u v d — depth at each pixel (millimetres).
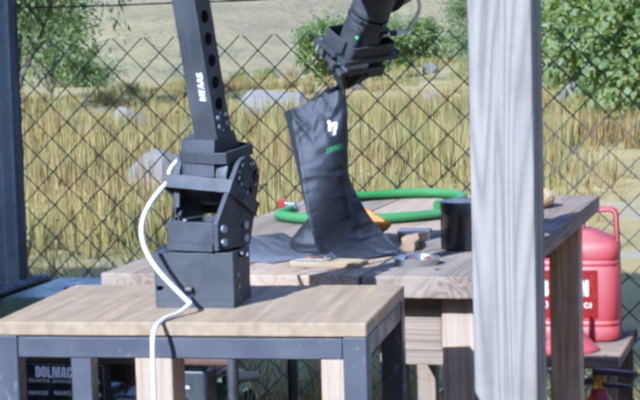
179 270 2195
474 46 2294
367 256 2643
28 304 4052
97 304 2246
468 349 2479
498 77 2290
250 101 27916
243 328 2080
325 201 2633
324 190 2633
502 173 2301
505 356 2324
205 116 2213
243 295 2231
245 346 2083
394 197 3503
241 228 2223
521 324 2314
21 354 2133
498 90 2292
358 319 2081
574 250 3401
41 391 4009
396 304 2274
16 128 4874
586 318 4279
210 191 2206
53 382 3999
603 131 17849
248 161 2232
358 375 2061
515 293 2312
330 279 2478
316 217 2629
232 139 2245
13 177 4827
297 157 2643
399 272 2489
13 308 4058
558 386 3435
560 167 12534
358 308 2160
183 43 2194
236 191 2205
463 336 2479
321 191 2632
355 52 2571
